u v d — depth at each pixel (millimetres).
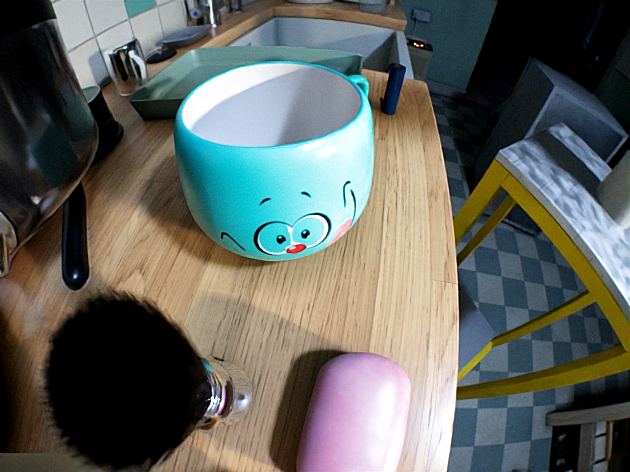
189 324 167
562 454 681
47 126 91
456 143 1797
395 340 169
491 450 756
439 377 155
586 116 720
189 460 118
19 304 153
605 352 243
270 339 166
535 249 1311
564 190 285
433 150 282
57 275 175
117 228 206
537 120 869
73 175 118
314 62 376
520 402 859
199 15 503
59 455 68
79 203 202
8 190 77
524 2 2959
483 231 757
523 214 1297
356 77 183
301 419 140
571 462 644
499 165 325
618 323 208
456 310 181
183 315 170
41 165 93
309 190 118
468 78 2024
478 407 866
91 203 220
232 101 167
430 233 218
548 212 282
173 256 195
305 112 187
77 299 166
